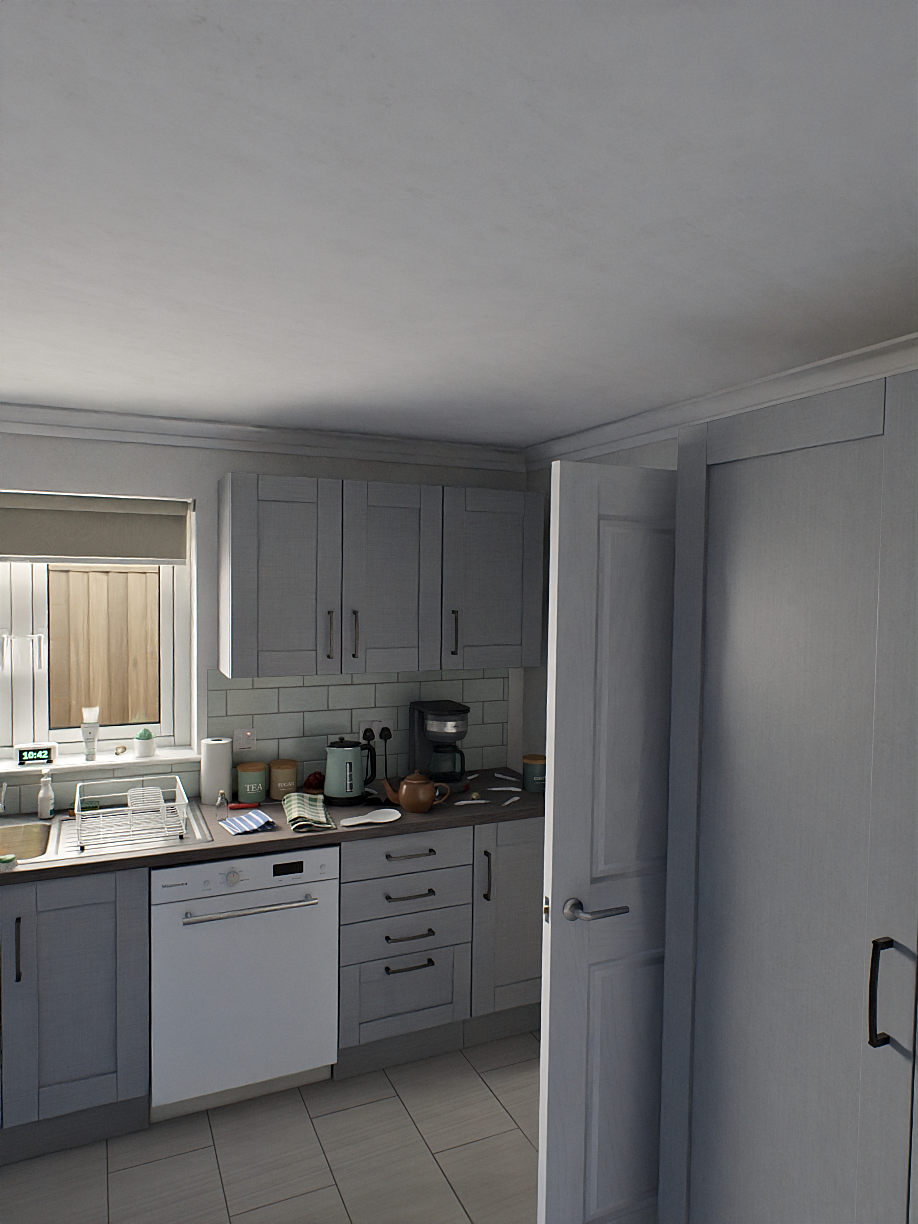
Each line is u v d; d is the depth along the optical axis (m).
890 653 1.283
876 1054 1.311
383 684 3.325
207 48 0.858
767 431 1.516
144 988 2.431
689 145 1.035
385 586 2.990
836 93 0.921
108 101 0.956
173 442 2.937
